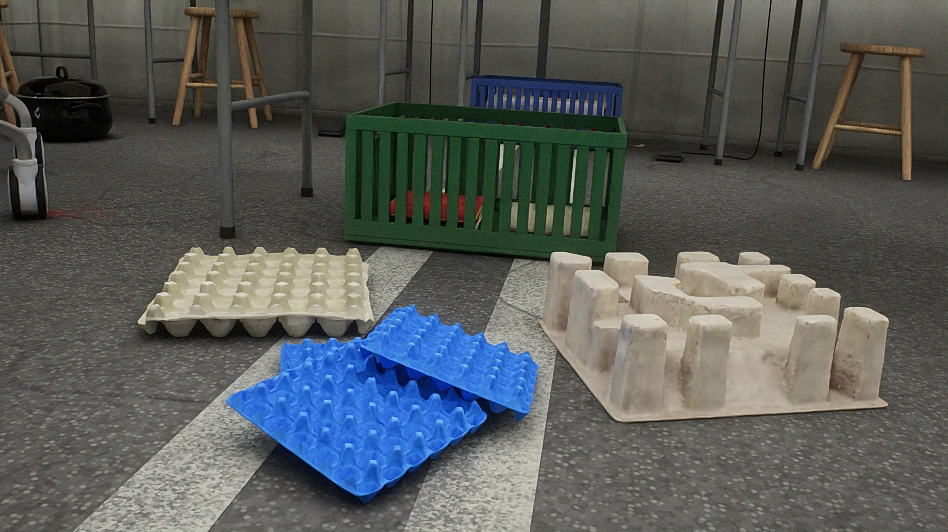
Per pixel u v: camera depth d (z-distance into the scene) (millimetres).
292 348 971
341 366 843
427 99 3589
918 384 994
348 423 735
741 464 779
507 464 756
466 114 1737
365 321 1035
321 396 786
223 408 833
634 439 819
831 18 3253
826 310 985
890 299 1348
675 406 877
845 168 2959
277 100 1665
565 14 3409
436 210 1464
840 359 936
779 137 3155
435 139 1430
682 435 832
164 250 1399
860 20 3237
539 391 918
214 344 1001
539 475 741
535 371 932
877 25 3232
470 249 1473
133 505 655
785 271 1092
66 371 898
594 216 1425
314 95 3661
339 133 3001
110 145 2538
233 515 652
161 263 1323
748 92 3381
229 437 775
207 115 3506
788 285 1043
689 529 668
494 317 1154
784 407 901
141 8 3672
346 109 3656
